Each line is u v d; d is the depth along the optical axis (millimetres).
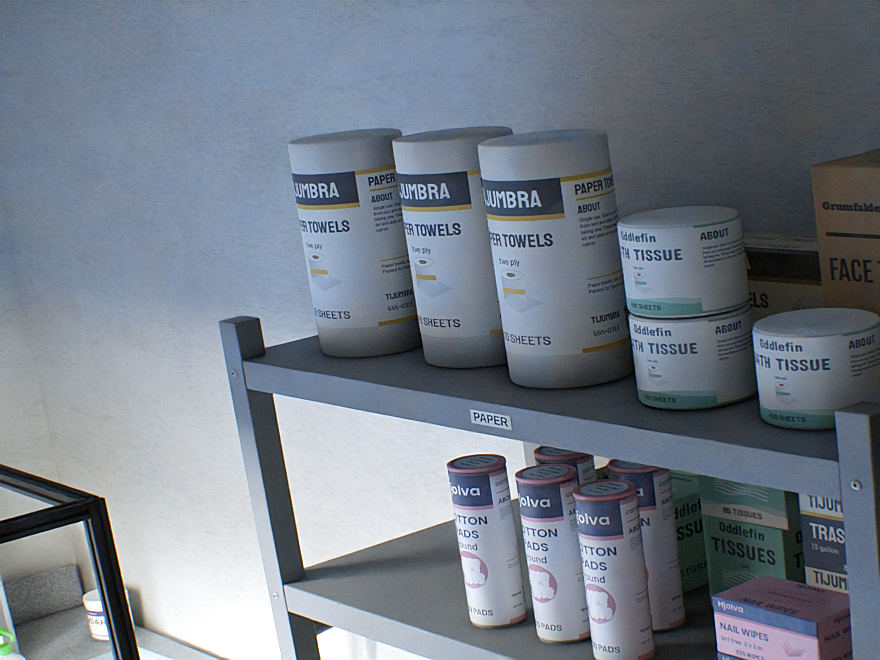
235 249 2992
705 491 1950
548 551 1906
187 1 2912
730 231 1684
